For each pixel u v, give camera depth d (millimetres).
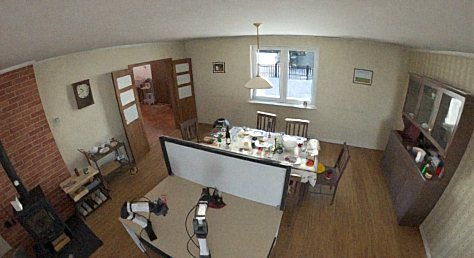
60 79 2124
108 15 895
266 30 2906
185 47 4843
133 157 3589
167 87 7442
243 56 4291
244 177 1745
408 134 2445
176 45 4521
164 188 2024
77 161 2592
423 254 1256
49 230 1415
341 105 3759
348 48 3208
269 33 3481
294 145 2491
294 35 3556
